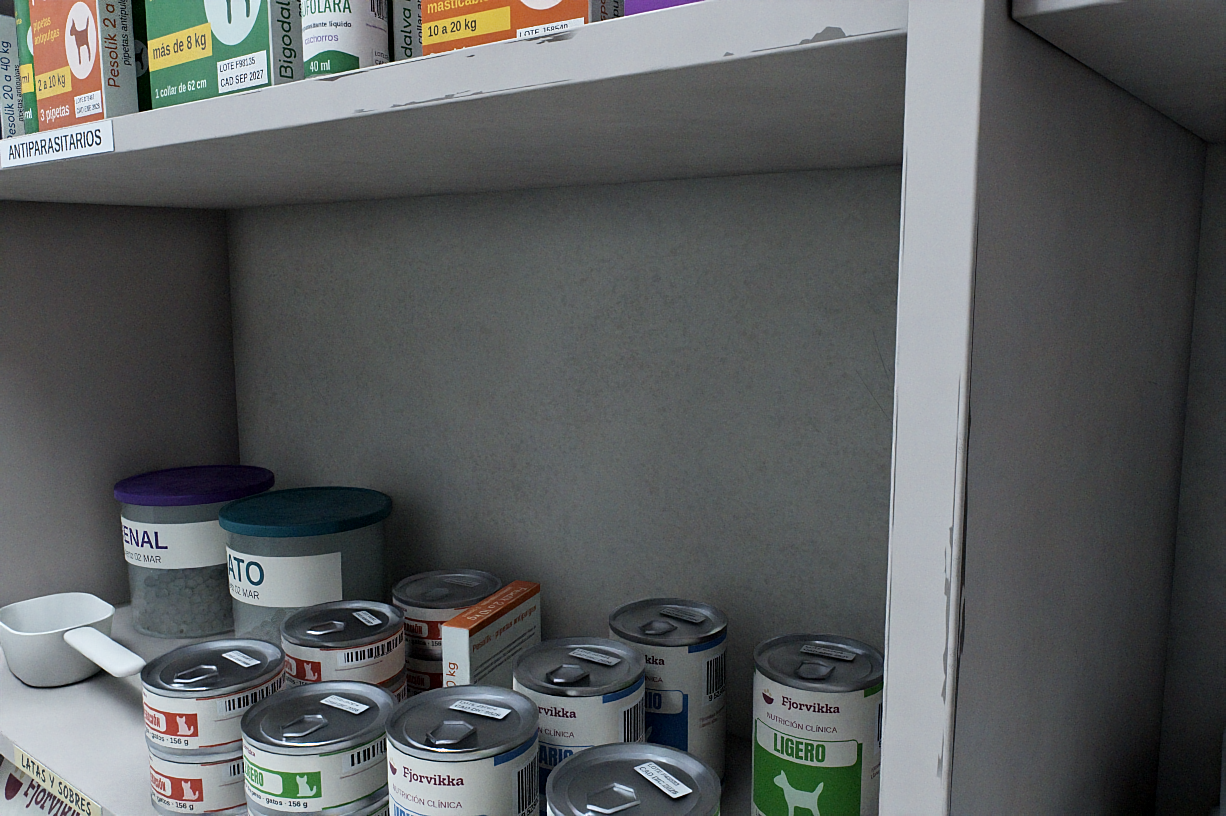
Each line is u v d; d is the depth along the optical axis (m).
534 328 0.765
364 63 0.423
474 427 0.819
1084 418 0.327
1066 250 0.291
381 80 0.370
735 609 0.677
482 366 0.805
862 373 0.601
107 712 0.725
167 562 0.854
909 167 0.234
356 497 0.842
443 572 0.801
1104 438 0.353
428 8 0.404
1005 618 0.273
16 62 0.748
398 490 0.890
